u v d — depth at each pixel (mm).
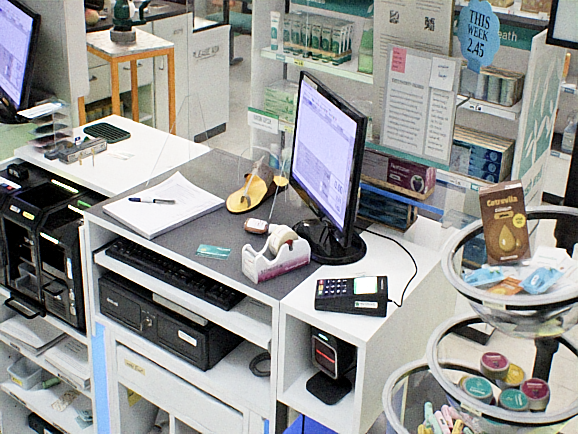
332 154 1690
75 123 2707
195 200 1983
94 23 4152
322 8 3735
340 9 3676
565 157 4658
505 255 1373
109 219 1886
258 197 2025
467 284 1317
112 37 3829
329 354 1634
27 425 2640
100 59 4217
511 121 3319
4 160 2318
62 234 1996
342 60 3531
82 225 2000
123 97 4857
